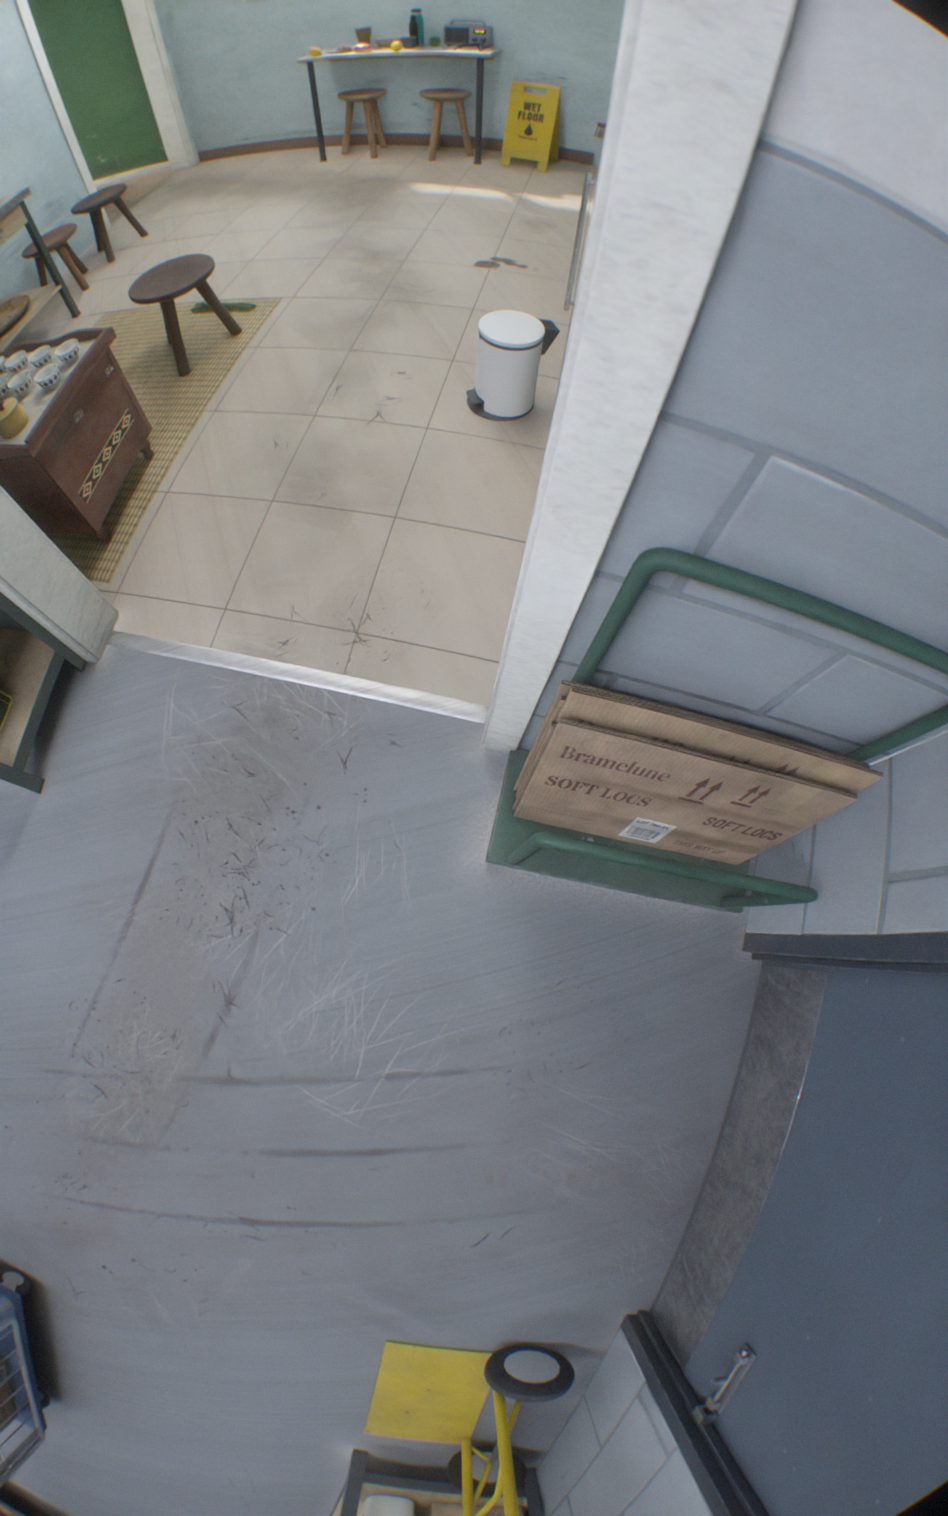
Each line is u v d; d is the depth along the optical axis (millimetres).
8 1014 1085
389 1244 960
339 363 1548
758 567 478
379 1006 1100
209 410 1514
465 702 1253
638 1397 635
